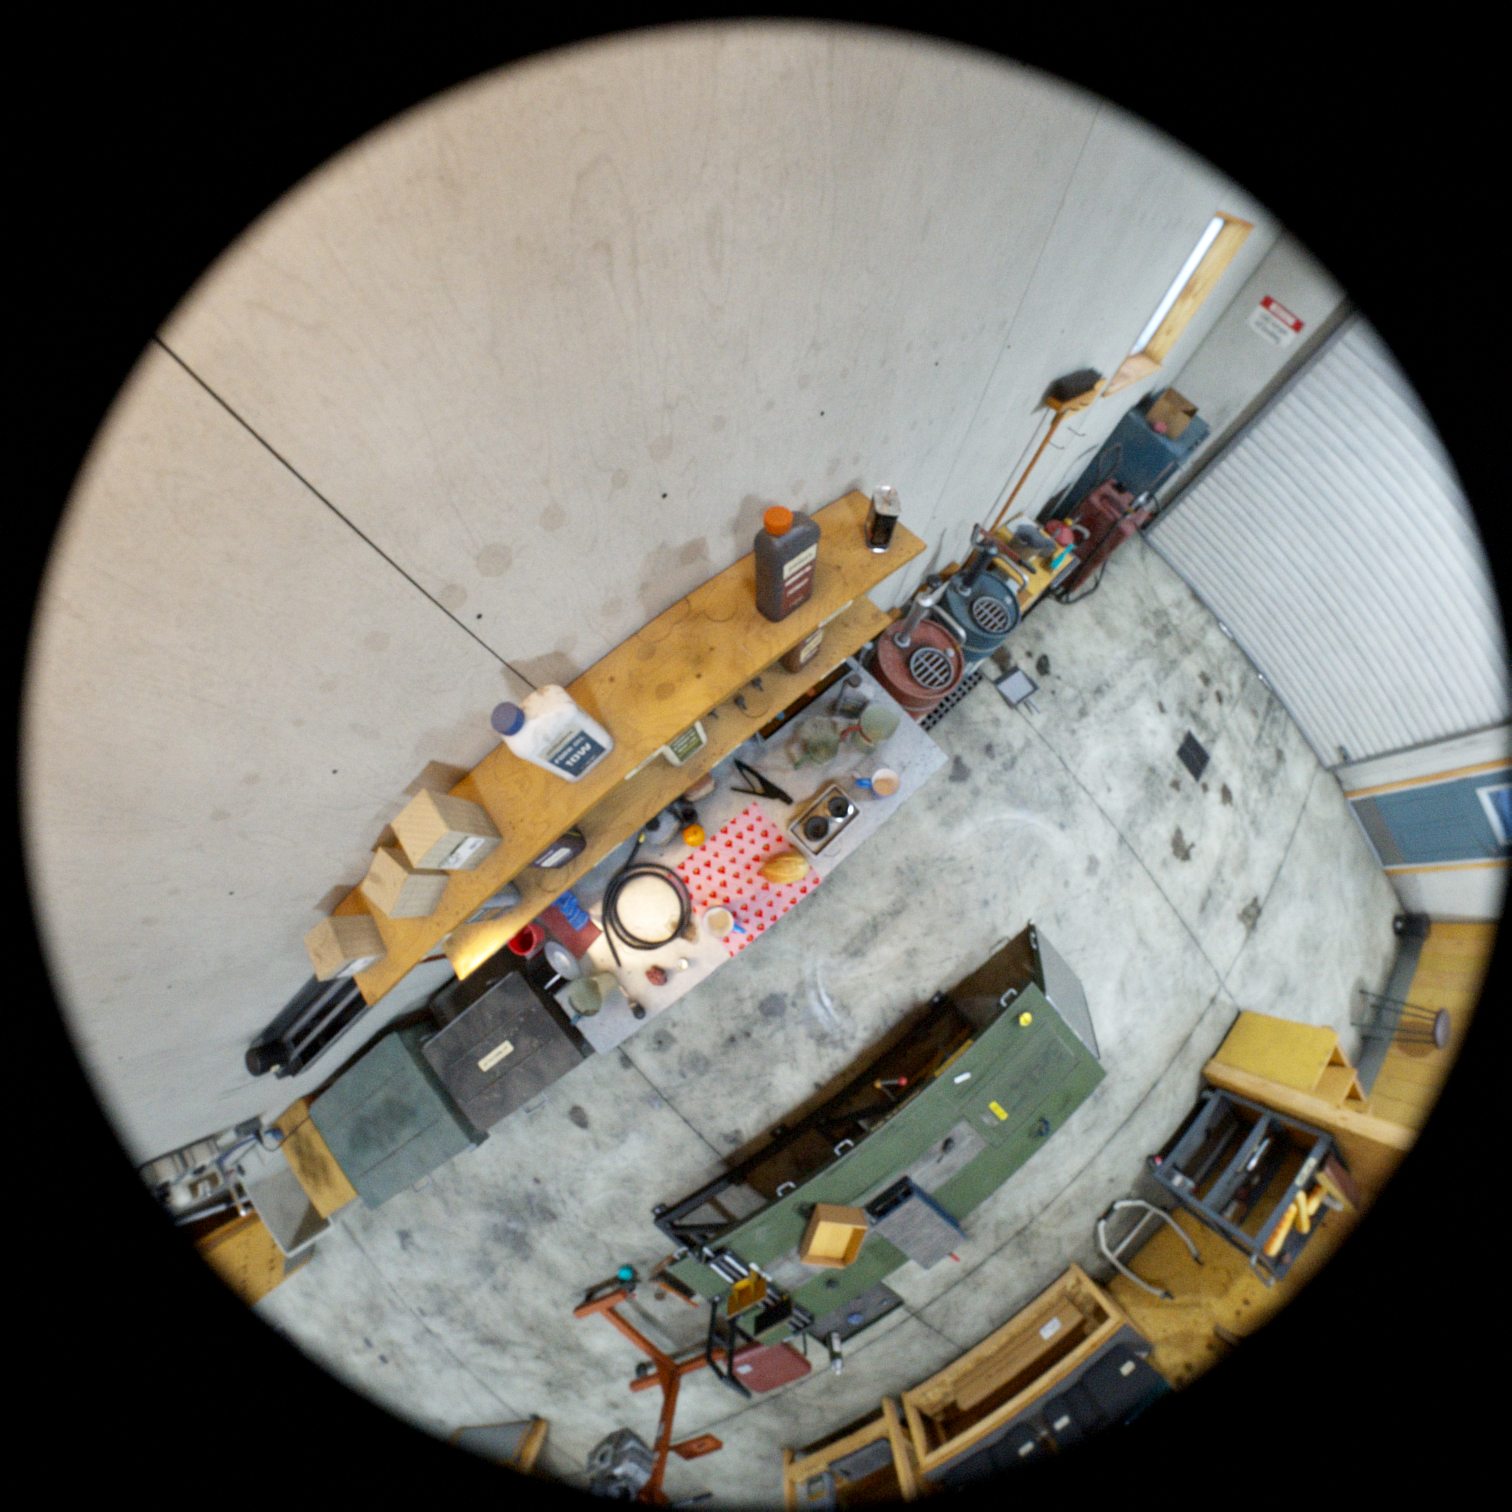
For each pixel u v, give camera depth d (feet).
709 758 3.337
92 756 0.587
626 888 4.479
